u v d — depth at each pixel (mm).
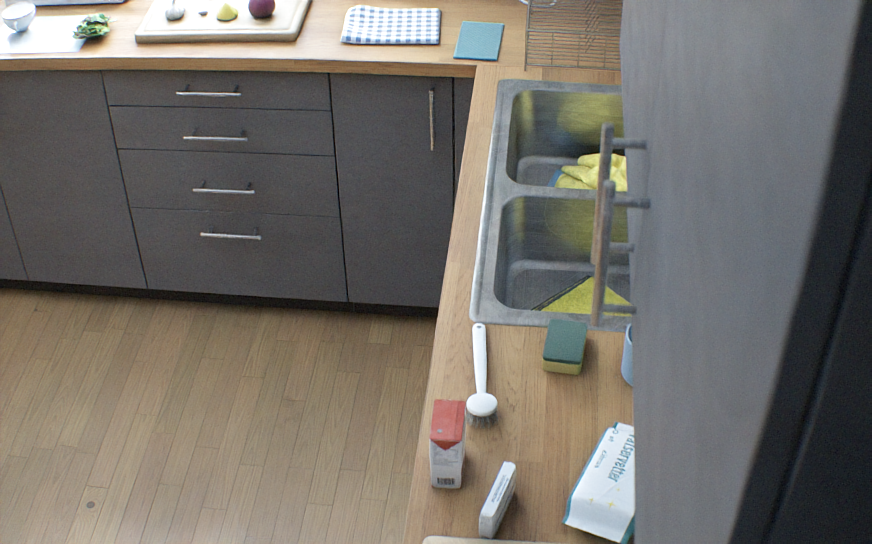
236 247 3086
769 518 490
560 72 2566
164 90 2767
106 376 3101
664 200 884
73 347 3189
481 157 2313
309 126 2799
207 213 3017
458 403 1656
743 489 478
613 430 1698
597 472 1636
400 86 2697
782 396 438
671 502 716
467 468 1705
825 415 440
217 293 3208
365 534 2699
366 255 3057
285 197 2955
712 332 599
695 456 627
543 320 1942
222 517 2735
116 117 2835
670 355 784
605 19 2763
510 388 1829
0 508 2735
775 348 432
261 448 2906
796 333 415
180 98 2779
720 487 534
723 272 573
